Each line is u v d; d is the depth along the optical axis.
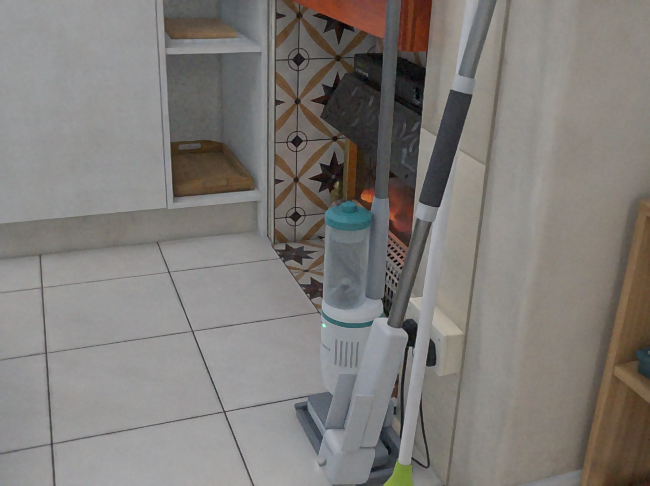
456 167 1.295
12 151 2.144
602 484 1.335
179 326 1.986
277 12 2.177
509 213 1.172
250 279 2.244
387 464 1.510
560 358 1.230
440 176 1.051
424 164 1.404
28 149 2.157
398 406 1.646
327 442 1.176
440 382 1.443
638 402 1.279
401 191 2.198
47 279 2.198
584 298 1.195
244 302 2.116
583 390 1.281
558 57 1.019
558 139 1.055
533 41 1.067
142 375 1.779
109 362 1.823
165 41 2.279
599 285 1.195
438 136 1.045
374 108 1.972
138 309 2.059
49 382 1.742
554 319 1.190
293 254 2.402
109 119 2.202
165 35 2.316
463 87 1.017
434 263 1.210
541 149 1.077
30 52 2.059
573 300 1.188
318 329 1.997
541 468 1.324
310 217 2.481
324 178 2.442
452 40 1.260
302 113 2.327
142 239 2.440
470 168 1.252
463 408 1.383
